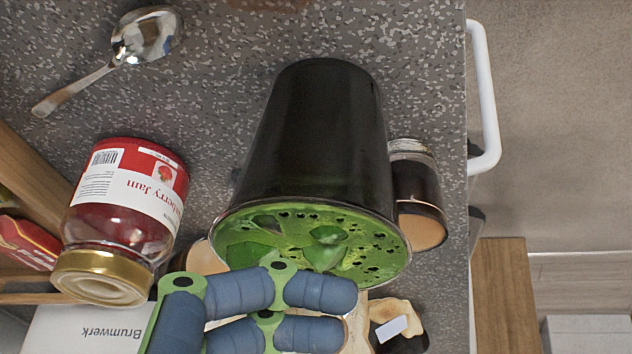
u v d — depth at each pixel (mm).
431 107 317
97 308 571
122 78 318
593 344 2727
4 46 304
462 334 628
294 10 267
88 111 346
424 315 589
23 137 376
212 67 305
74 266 310
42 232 464
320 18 270
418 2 257
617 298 2628
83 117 352
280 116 266
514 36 1379
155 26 280
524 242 2190
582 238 2182
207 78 312
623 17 1304
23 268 551
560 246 2251
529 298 2053
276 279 193
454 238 443
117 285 326
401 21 267
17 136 371
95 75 299
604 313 2792
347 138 252
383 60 290
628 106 1549
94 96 334
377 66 294
